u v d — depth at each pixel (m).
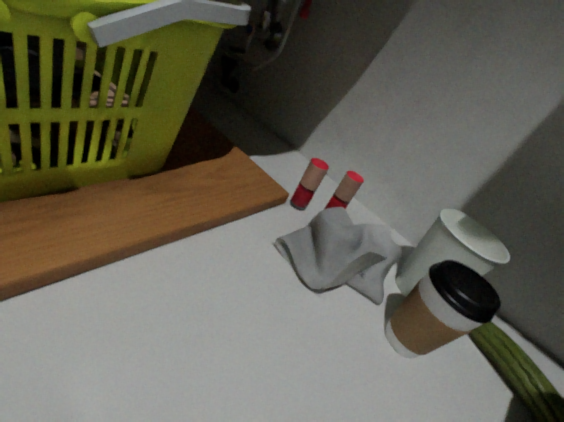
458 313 0.268
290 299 0.328
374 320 0.353
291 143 0.633
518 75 0.386
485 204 0.443
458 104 0.434
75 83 0.267
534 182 0.402
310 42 0.553
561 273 0.407
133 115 0.285
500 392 0.346
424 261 0.377
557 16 0.353
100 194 0.308
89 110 0.252
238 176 0.431
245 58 0.655
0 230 0.240
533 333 0.444
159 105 0.297
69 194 0.293
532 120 0.388
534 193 0.405
